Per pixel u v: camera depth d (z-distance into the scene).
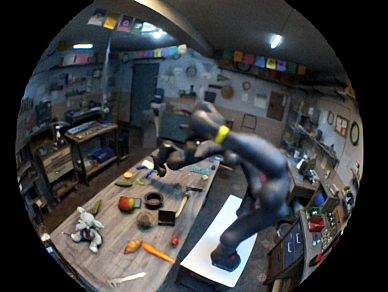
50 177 1.337
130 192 1.203
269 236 1.692
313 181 1.498
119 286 0.460
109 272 0.529
